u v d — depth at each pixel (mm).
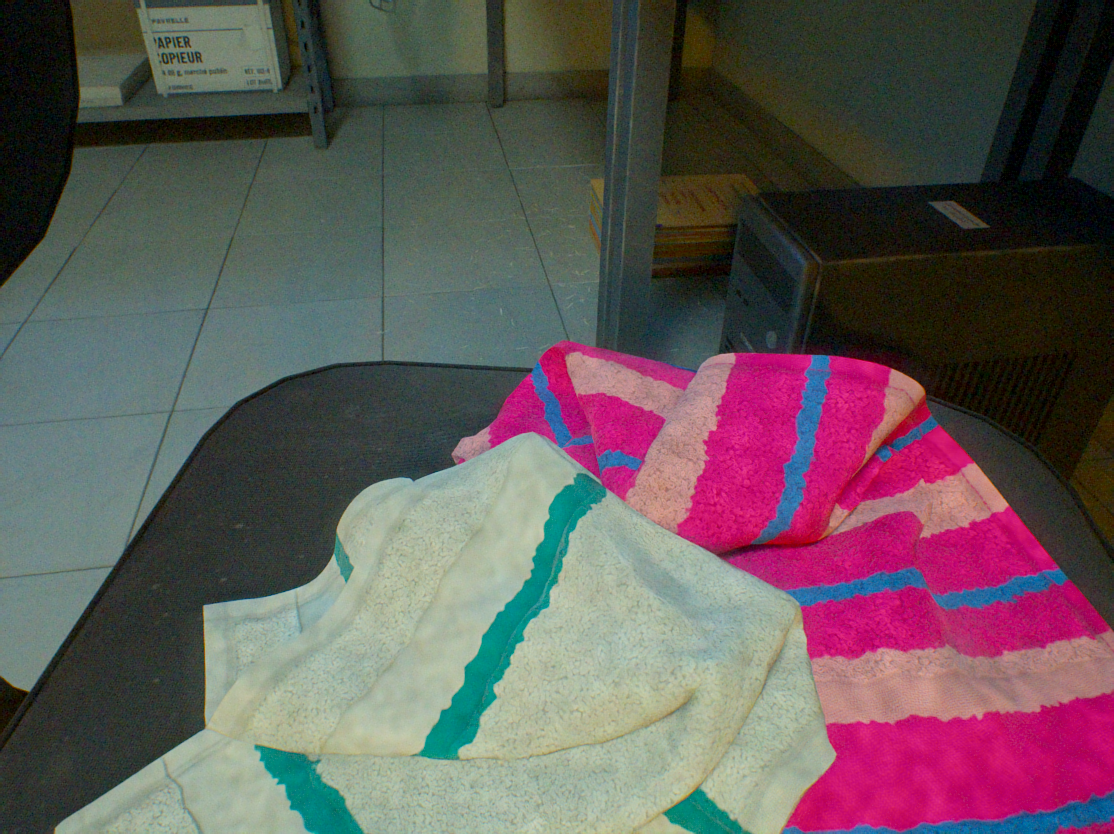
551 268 1564
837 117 1787
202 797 245
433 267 1562
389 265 1567
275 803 236
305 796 235
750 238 887
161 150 2085
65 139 352
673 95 2457
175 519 358
